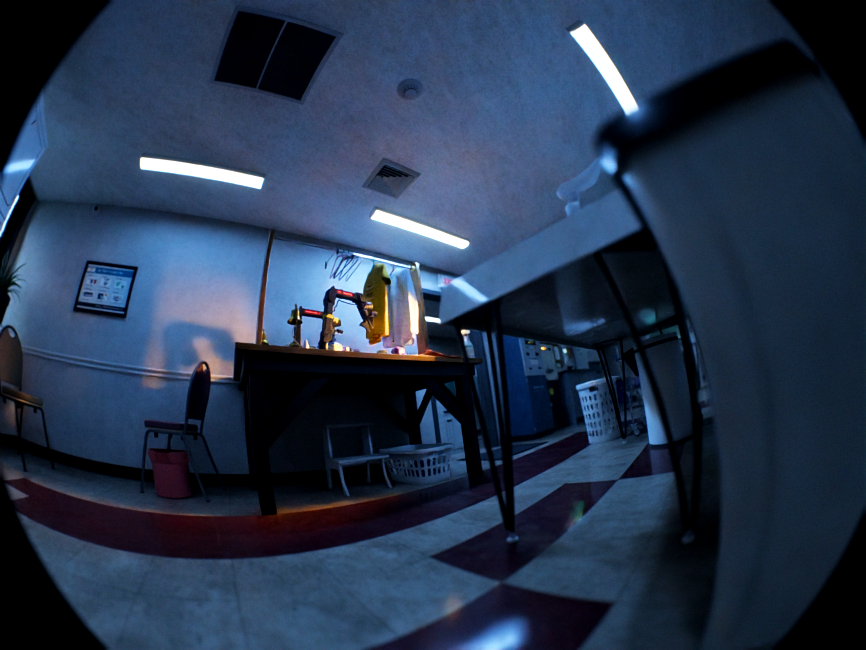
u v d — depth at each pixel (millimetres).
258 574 540
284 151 1819
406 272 2690
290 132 1670
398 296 2696
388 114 1730
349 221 2834
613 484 1080
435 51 1282
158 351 1634
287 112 1497
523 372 3908
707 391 2916
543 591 458
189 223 2039
